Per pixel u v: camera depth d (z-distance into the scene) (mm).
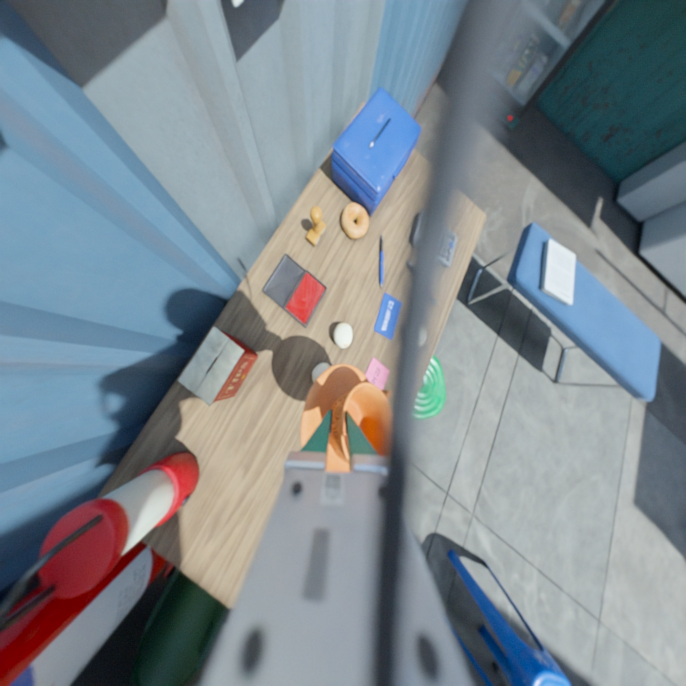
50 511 303
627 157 1808
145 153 211
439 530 1182
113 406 318
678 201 1675
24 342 179
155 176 228
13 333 172
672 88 1474
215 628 631
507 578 1211
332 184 501
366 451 124
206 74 219
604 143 1826
